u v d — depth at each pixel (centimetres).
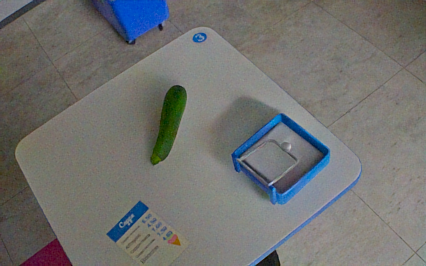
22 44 256.1
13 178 204.1
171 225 97.8
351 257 163.0
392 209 170.6
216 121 110.9
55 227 101.2
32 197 196.9
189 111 113.7
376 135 189.5
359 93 202.5
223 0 249.2
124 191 103.9
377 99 199.3
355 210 172.9
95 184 106.0
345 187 96.7
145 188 103.6
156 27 244.8
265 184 93.4
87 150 111.7
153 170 105.9
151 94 118.5
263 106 111.4
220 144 107.2
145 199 102.1
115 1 207.7
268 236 93.3
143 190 103.4
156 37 240.4
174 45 127.1
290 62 217.9
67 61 241.1
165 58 124.9
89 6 264.7
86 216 101.7
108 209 101.9
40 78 237.4
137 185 104.3
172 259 93.2
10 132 219.9
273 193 92.8
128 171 106.7
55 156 112.2
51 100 227.2
